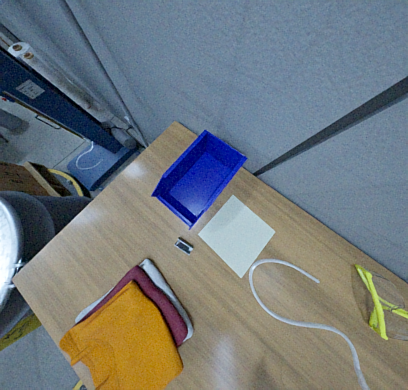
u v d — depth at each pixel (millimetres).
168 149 349
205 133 246
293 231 290
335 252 278
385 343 236
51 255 281
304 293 258
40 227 383
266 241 284
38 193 961
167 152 346
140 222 298
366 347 235
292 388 221
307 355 233
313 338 239
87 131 921
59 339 242
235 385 223
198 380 225
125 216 302
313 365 229
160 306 235
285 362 231
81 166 1215
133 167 335
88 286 265
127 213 304
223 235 288
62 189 1146
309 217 298
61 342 222
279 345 237
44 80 754
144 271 258
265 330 243
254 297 257
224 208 304
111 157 1238
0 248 340
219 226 293
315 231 289
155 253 280
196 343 239
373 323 237
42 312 253
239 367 229
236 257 276
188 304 255
